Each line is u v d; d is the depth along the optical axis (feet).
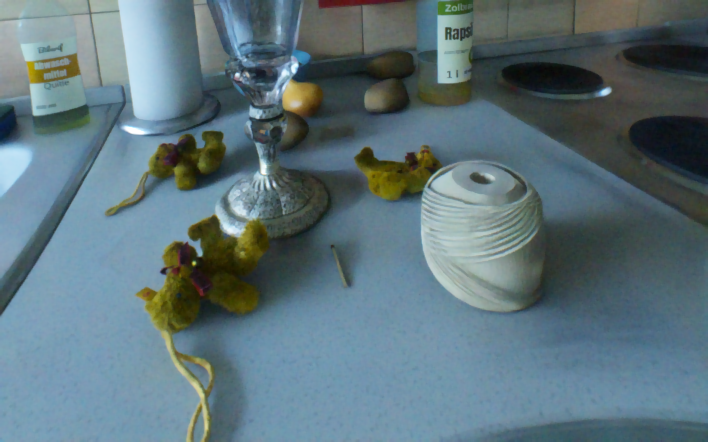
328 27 2.689
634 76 2.466
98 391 0.938
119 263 1.243
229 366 0.938
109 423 0.889
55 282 1.206
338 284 1.119
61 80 2.098
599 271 1.143
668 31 3.194
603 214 1.345
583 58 2.819
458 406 0.858
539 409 0.866
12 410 0.954
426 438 0.819
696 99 2.153
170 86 2.070
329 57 2.726
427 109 2.142
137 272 1.204
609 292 1.090
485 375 0.904
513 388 0.889
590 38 3.064
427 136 1.867
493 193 1.007
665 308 1.072
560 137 1.812
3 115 2.116
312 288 1.111
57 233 1.394
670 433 0.892
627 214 1.348
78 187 1.654
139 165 1.767
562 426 0.856
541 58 2.860
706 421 0.913
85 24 2.378
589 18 3.111
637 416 0.891
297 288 1.114
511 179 1.059
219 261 1.113
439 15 2.075
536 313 1.027
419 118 2.045
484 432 0.834
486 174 1.091
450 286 1.022
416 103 2.221
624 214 1.347
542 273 1.070
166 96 2.071
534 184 1.499
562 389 0.897
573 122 1.940
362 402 0.863
